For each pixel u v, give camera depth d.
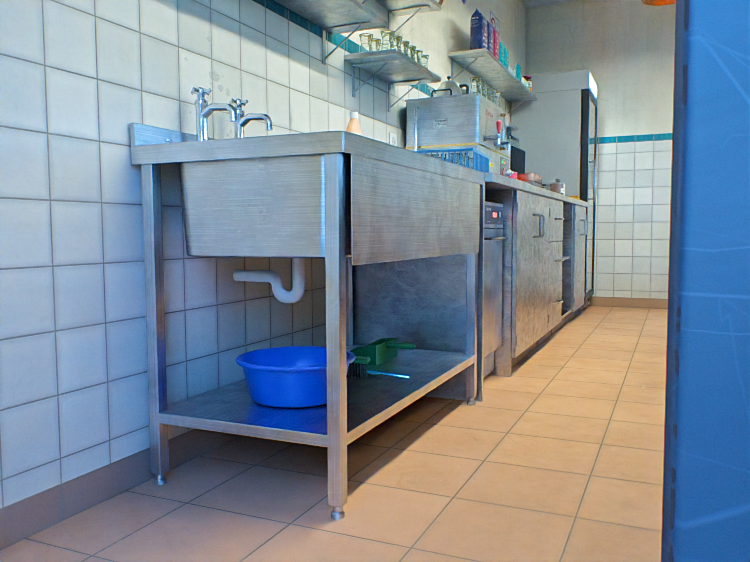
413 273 2.755
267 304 2.360
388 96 3.278
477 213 2.528
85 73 1.614
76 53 1.588
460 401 2.684
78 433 1.622
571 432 2.264
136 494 1.744
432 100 3.346
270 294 2.375
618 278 5.956
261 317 2.327
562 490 1.757
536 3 6.007
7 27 1.424
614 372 3.220
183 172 1.733
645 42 5.737
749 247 0.092
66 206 1.573
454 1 4.198
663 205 5.766
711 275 0.094
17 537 1.477
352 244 1.561
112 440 1.721
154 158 1.717
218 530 1.531
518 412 2.517
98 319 1.669
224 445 2.143
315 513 1.621
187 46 1.944
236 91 2.163
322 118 2.688
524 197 3.217
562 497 1.711
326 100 2.714
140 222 1.791
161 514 1.619
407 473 1.887
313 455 2.043
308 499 1.706
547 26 6.056
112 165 1.698
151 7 1.808
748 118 0.091
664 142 5.729
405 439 2.196
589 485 1.791
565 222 4.860
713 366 0.095
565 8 5.982
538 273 3.594
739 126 0.091
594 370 3.269
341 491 1.577
